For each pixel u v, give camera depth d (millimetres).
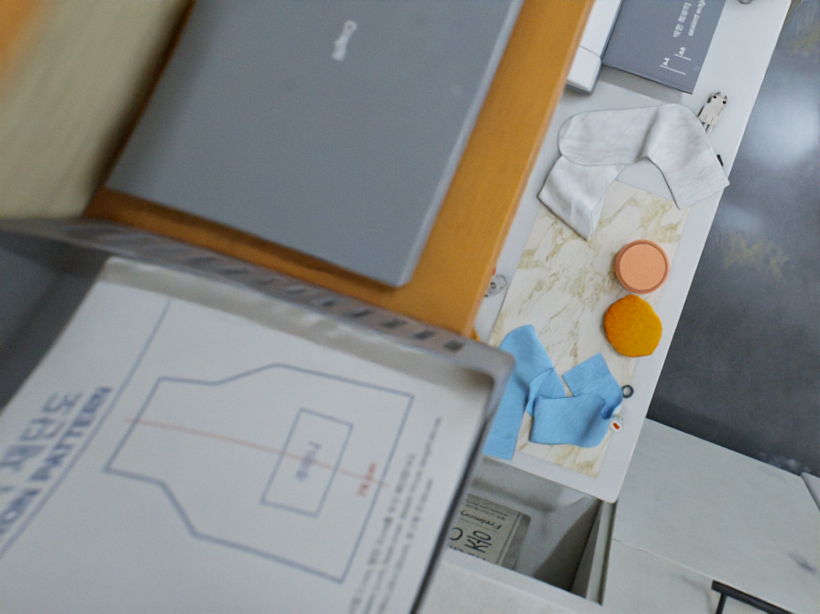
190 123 462
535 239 897
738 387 1602
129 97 478
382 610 449
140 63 476
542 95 484
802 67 1660
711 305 1617
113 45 456
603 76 914
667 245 894
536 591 748
